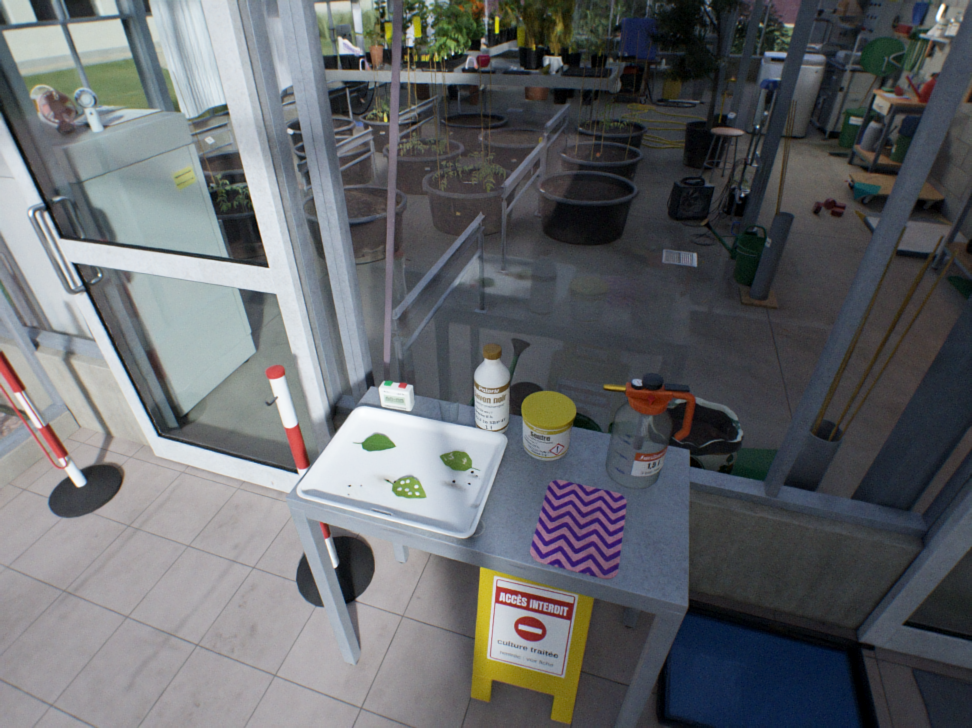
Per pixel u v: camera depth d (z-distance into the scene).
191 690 1.579
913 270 3.822
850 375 2.809
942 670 1.587
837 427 1.593
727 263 3.928
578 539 1.077
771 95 3.769
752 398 2.666
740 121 7.902
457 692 1.575
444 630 1.731
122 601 1.813
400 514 1.132
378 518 1.128
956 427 1.327
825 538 1.514
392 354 3.017
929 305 3.407
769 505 1.565
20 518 2.100
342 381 2.819
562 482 1.200
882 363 2.894
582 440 1.311
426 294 2.439
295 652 1.674
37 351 2.284
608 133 5.686
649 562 1.034
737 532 1.606
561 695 1.466
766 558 1.631
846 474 2.247
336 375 1.893
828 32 9.287
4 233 2.163
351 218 3.931
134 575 1.896
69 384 2.343
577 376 2.831
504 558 1.047
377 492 1.182
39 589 1.847
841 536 1.491
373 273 3.851
